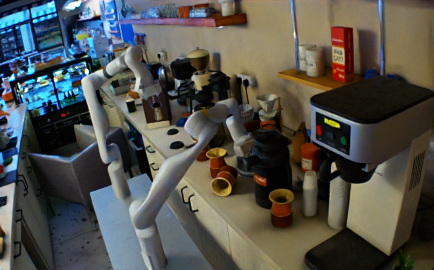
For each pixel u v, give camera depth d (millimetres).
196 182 1706
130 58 1469
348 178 872
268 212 1411
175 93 3059
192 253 1466
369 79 961
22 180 2182
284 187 1390
